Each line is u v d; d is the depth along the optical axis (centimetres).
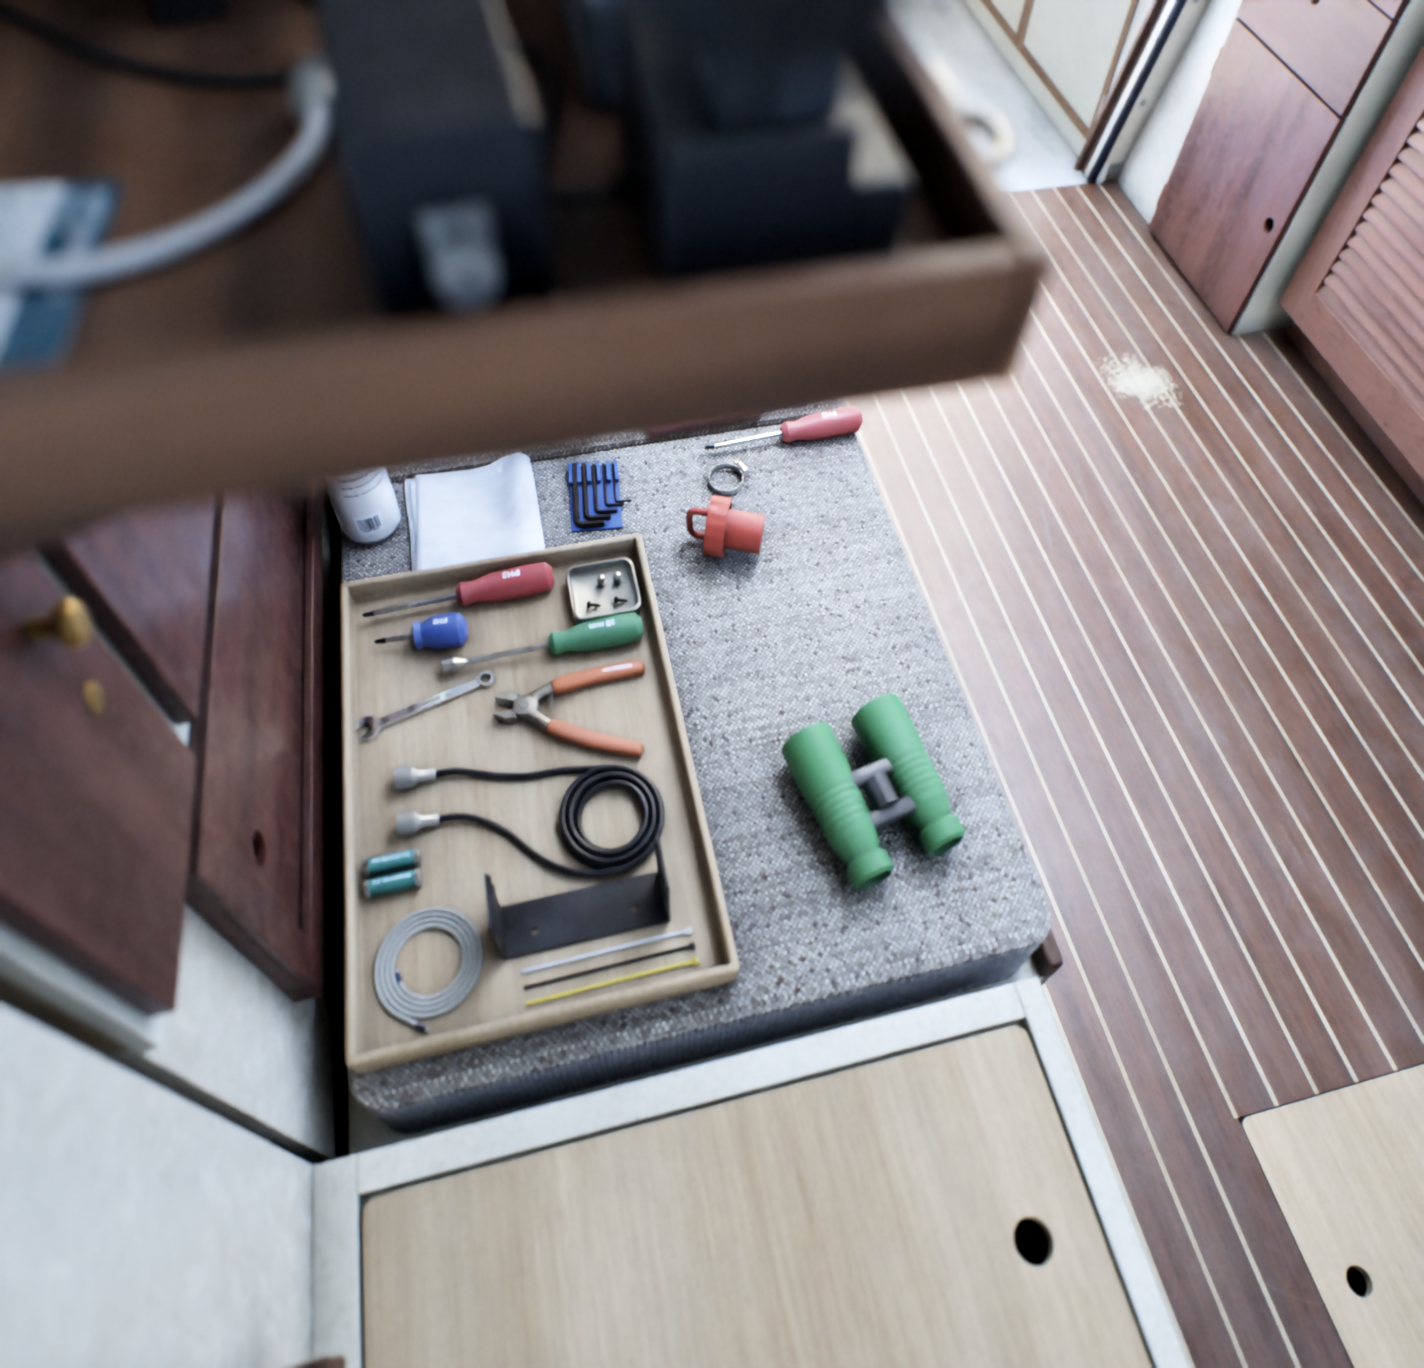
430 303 26.2
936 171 31.1
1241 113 193.7
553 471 113.3
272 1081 71.7
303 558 99.5
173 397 23.5
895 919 85.7
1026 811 145.7
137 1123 49.4
